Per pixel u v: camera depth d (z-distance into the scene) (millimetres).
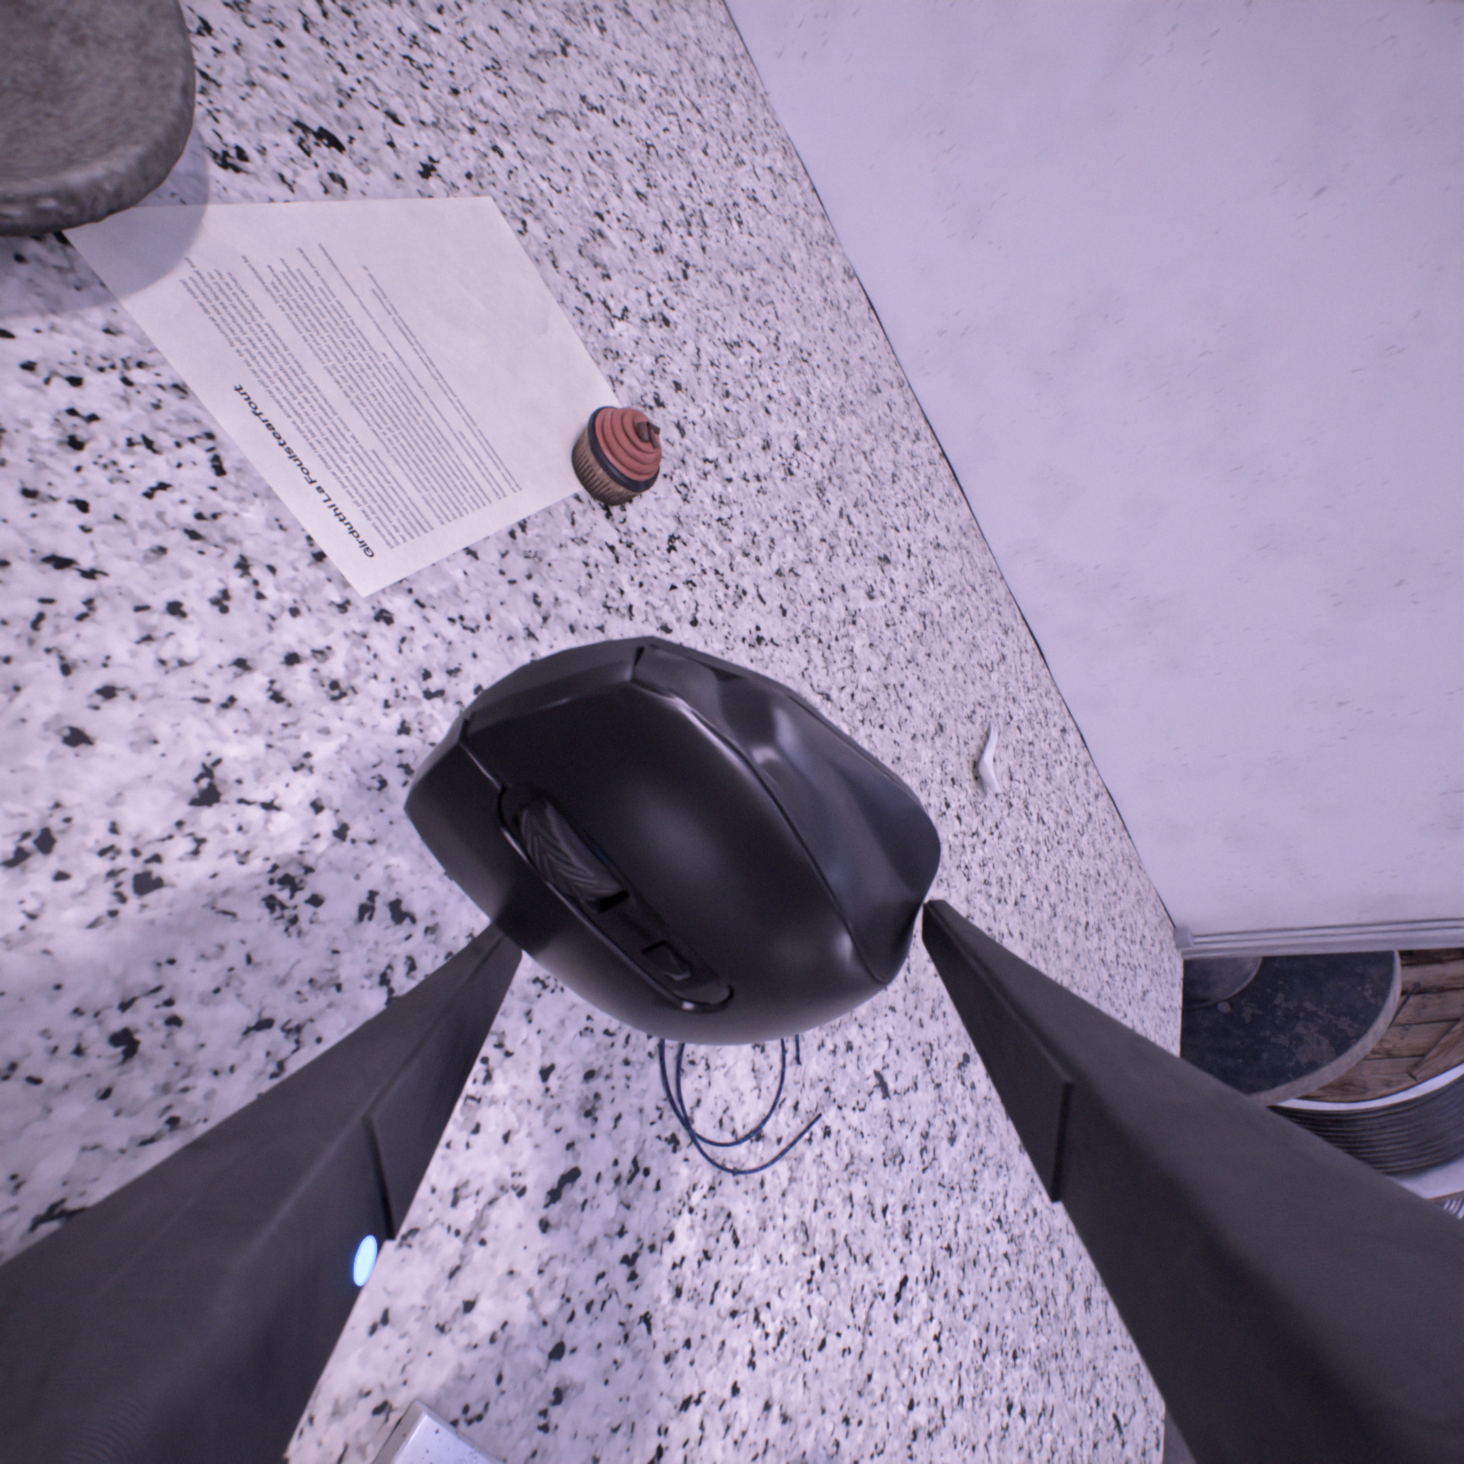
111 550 315
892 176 900
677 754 95
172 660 322
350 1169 78
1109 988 1058
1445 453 817
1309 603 963
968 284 932
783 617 672
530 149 568
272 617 355
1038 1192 771
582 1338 385
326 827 351
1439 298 750
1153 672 1113
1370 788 1066
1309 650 998
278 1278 65
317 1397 300
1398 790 1049
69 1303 57
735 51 871
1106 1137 77
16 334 308
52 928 275
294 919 333
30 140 288
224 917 314
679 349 650
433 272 473
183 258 363
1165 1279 67
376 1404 314
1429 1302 54
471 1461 322
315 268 414
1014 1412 650
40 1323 56
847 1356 519
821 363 847
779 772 99
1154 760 1194
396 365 437
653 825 98
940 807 809
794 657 670
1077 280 877
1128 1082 82
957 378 1001
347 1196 77
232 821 324
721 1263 459
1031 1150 94
